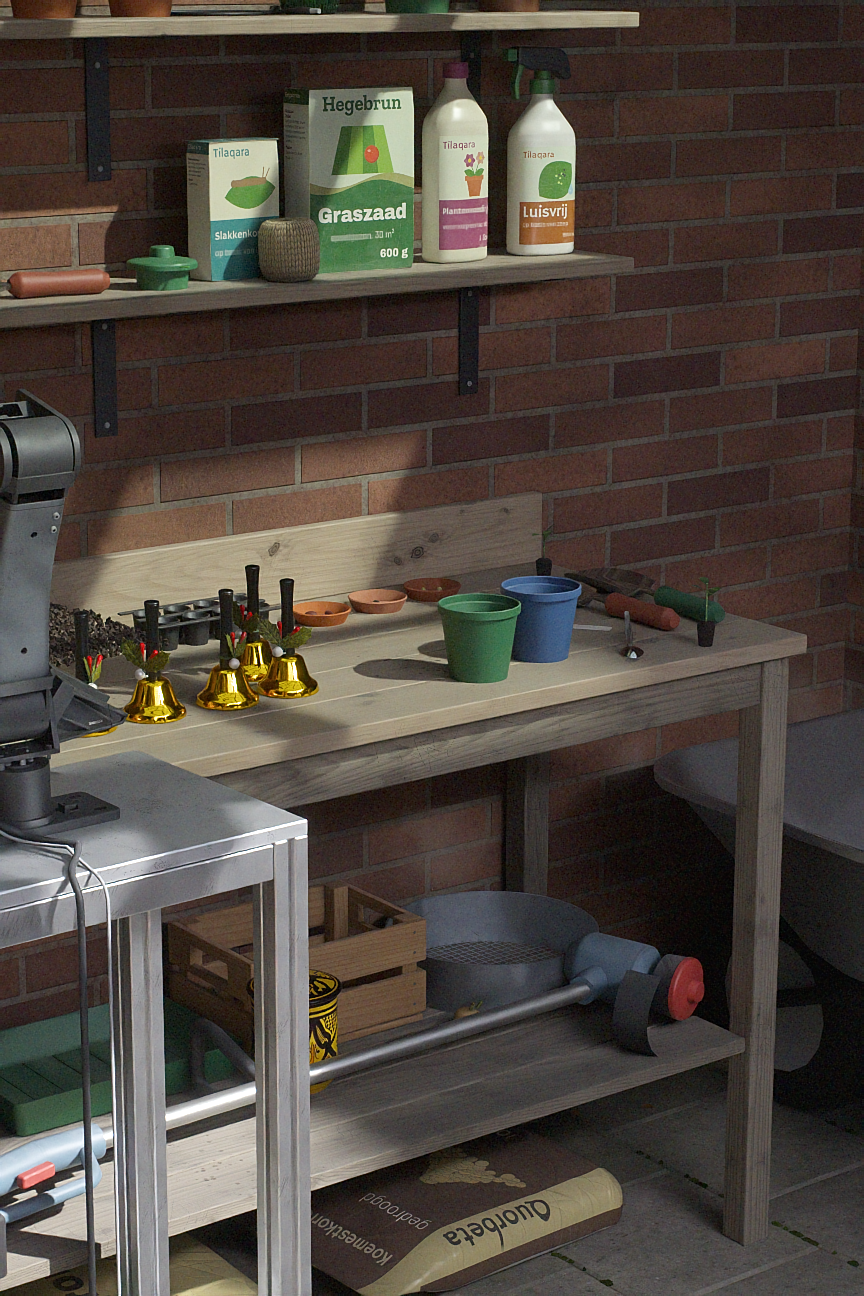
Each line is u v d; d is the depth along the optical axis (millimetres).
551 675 3281
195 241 3360
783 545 4220
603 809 4100
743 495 4145
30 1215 3096
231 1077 3476
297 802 3067
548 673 3290
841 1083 4005
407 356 3704
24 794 2573
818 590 4288
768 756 3511
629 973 3532
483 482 3830
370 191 3449
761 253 4066
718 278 4023
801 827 3948
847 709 4367
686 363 4019
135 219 3403
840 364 4215
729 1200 3687
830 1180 3877
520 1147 3777
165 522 3521
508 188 3640
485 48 3678
